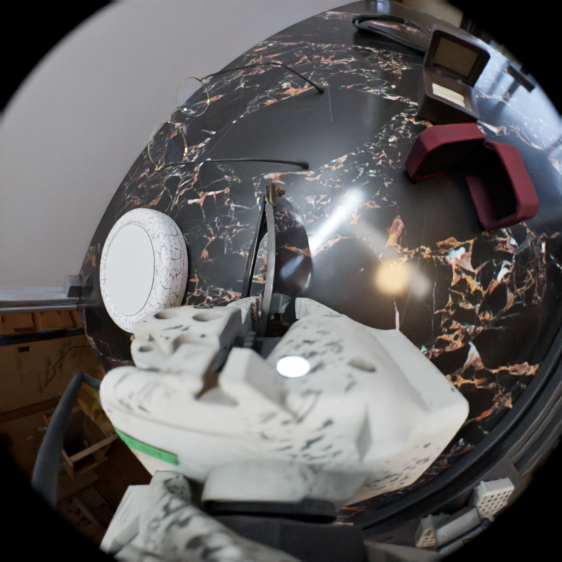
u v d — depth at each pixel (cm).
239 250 16.8
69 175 14.7
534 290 9.5
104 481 182.0
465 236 12.1
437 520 5.8
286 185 16.0
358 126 14.4
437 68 8.8
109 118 14.2
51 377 77.4
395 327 13.6
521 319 10.0
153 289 15.6
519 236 10.2
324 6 14.0
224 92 18.4
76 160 14.3
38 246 15.6
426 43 11.3
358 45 14.1
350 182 14.7
